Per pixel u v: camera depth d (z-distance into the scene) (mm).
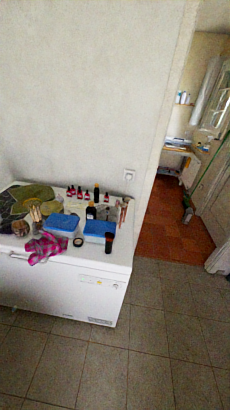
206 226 2310
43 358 1023
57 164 1175
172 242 2002
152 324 1242
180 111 3086
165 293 1455
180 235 2127
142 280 1537
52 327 1162
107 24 722
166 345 1143
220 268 1630
